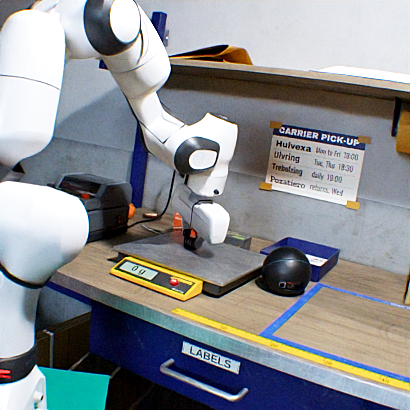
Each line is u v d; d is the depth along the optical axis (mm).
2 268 614
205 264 1096
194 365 900
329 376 764
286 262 1067
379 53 1369
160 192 1777
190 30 1658
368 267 1430
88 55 716
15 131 611
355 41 1399
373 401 732
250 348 828
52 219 612
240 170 1620
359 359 813
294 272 1060
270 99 1546
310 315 993
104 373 1486
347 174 1448
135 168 1765
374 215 1425
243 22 1562
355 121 1425
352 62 1410
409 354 852
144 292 992
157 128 1056
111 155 1870
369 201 1429
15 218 605
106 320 993
